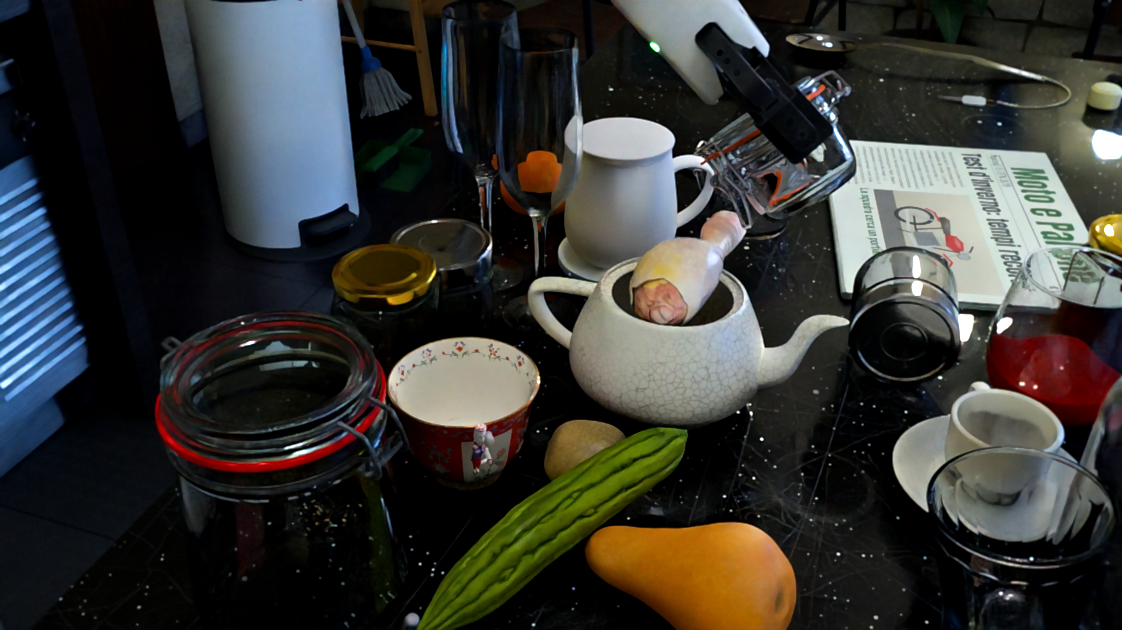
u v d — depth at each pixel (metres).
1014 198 0.984
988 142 1.101
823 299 0.851
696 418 0.682
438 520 0.644
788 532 0.638
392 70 3.816
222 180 2.693
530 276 0.876
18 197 1.861
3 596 1.803
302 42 2.488
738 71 0.585
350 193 2.796
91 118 1.883
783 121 0.630
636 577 0.569
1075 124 1.141
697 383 0.672
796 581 0.607
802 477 0.679
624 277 0.751
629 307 0.780
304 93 2.548
